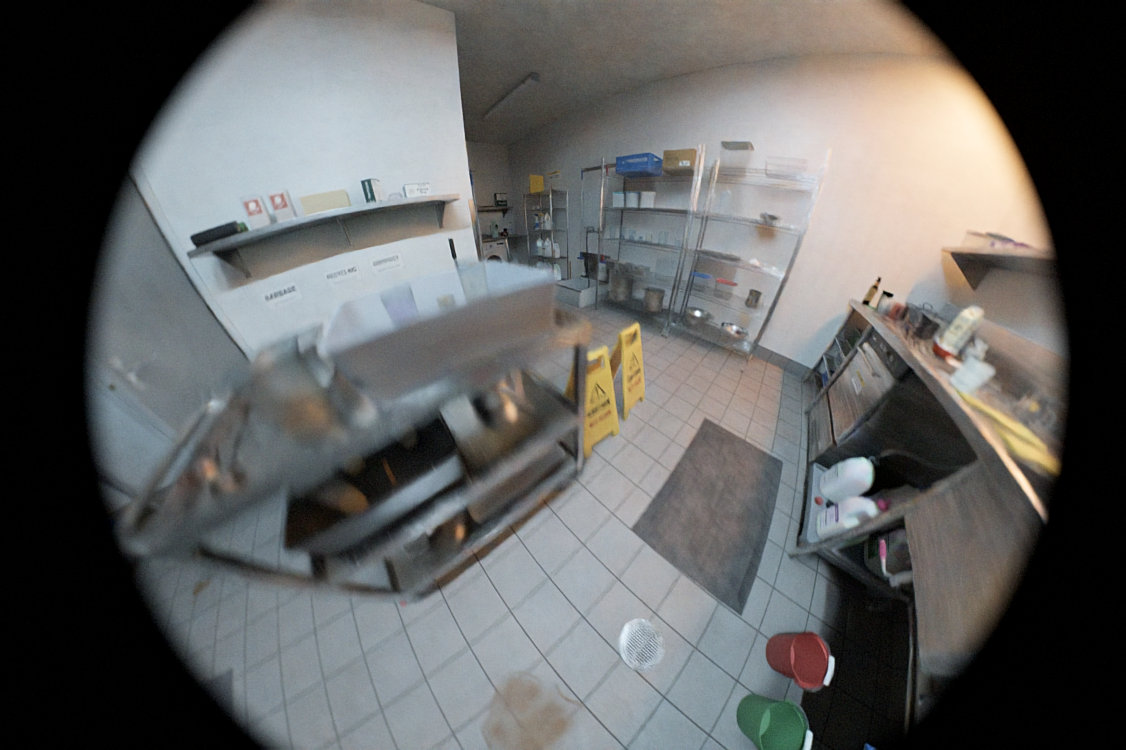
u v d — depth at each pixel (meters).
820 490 0.803
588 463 1.146
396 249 1.220
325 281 0.982
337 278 1.027
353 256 1.045
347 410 0.289
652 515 0.901
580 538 0.838
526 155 2.968
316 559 0.288
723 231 1.754
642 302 2.651
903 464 0.578
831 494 0.745
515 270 0.559
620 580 0.699
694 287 2.032
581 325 0.482
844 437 0.804
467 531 0.653
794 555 0.642
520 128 2.481
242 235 0.472
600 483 1.053
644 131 1.717
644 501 0.969
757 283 1.744
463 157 1.191
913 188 0.590
